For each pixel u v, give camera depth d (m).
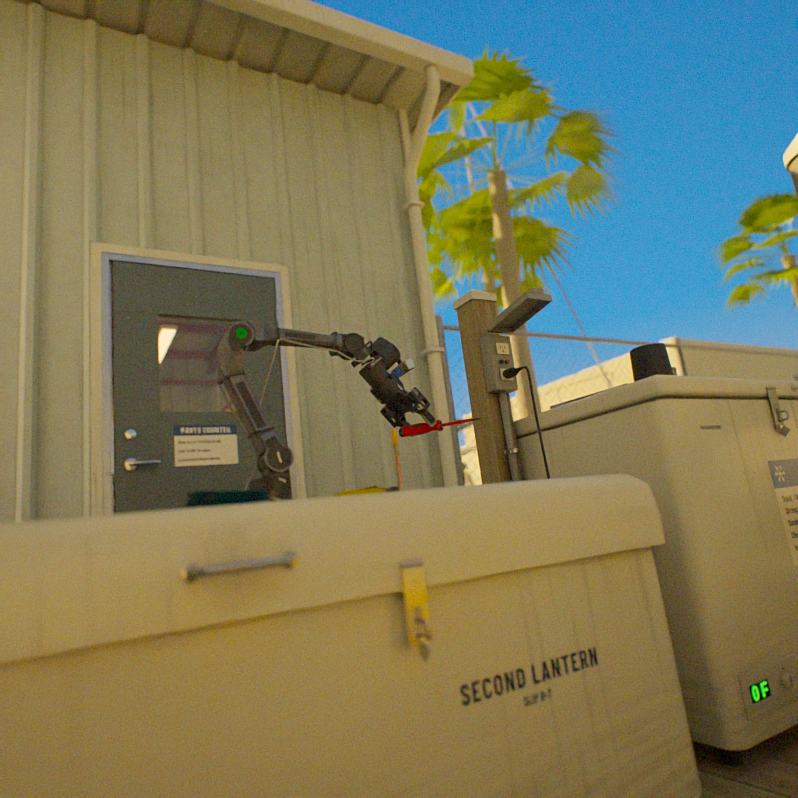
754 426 1.500
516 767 0.912
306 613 0.813
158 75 3.270
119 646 0.696
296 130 3.637
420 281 3.699
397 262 3.754
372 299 3.573
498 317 1.693
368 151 3.879
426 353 3.617
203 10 3.229
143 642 0.709
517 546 0.989
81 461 2.620
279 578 0.783
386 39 3.467
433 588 0.919
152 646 0.713
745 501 1.403
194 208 3.153
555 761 0.949
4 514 2.434
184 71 3.349
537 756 0.935
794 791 1.118
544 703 0.966
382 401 1.441
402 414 1.474
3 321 2.605
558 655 1.003
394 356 1.461
